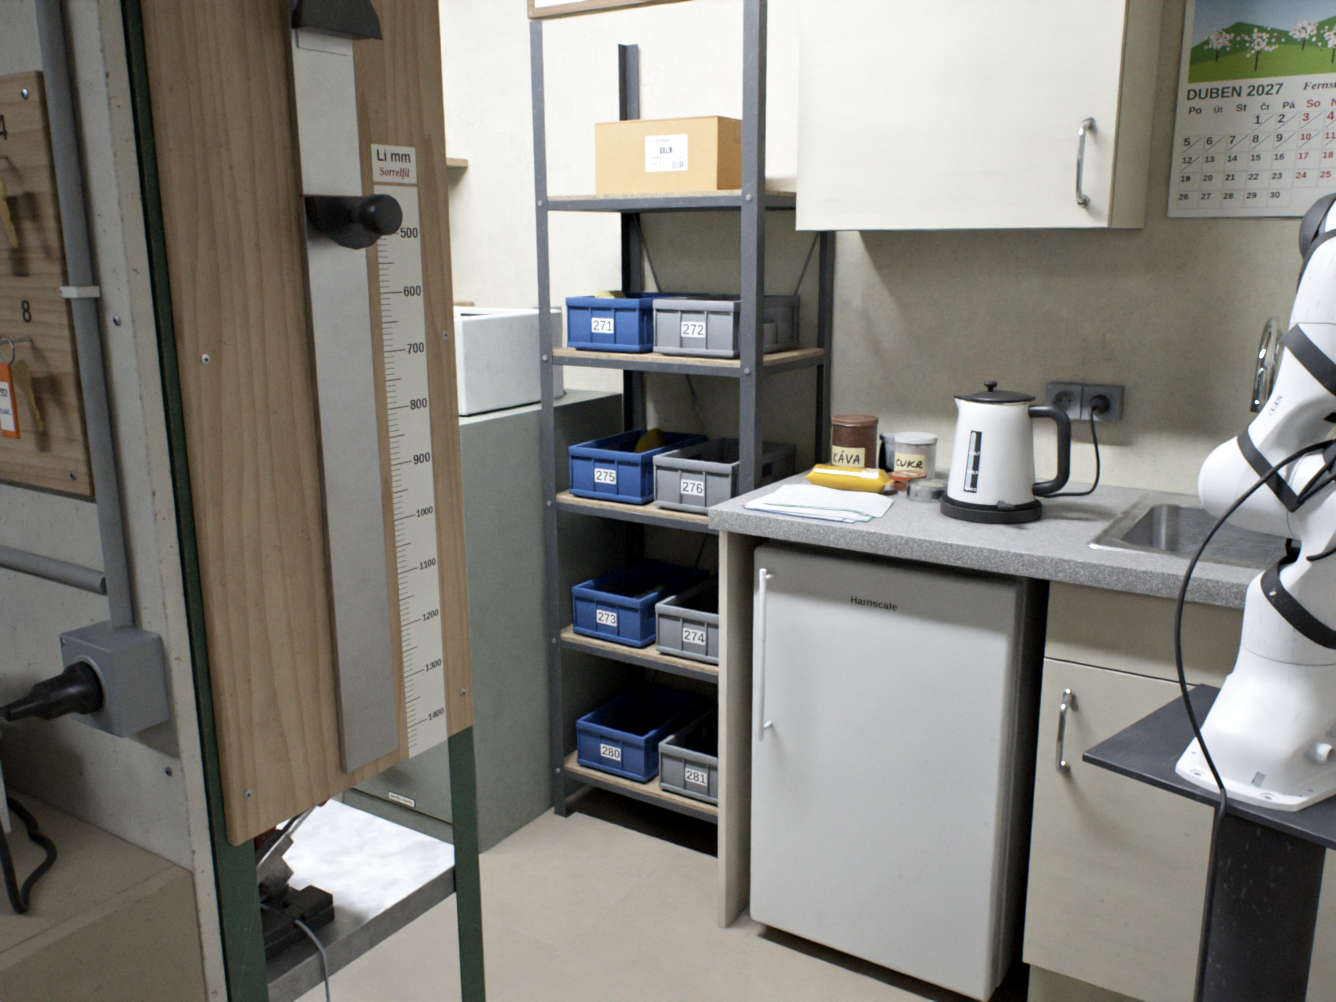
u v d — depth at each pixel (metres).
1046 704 1.901
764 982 2.202
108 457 0.836
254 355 0.873
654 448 2.779
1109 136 1.920
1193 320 2.181
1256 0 2.018
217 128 0.824
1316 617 1.313
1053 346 2.333
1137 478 2.293
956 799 2.026
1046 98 1.962
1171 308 2.198
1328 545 1.277
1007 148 2.014
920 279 2.457
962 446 2.043
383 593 1.005
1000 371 2.402
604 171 2.454
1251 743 1.311
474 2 2.962
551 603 2.721
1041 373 2.356
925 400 2.504
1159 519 2.149
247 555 0.889
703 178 2.341
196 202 0.817
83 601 0.912
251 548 0.891
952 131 2.060
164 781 0.898
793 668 2.159
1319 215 1.369
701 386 2.812
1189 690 1.618
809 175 2.226
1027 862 2.201
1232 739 1.326
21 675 0.992
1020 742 2.044
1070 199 1.973
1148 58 2.050
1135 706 1.822
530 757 2.784
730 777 2.312
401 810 2.774
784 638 2.157
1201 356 2.186
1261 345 1.903
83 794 0.973
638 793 2.693
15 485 0.935
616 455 2.553
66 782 0.985
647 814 2.849
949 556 1.902
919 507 2.140
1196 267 2.161
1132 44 1.935
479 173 3.063
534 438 2.652
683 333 2.401
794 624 2.139
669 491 2.500
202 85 0.810
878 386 2.558
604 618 2.671
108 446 0.836
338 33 0.874
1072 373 2.322
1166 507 2.148
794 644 2.147
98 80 0.770
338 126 0.904
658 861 2.633
